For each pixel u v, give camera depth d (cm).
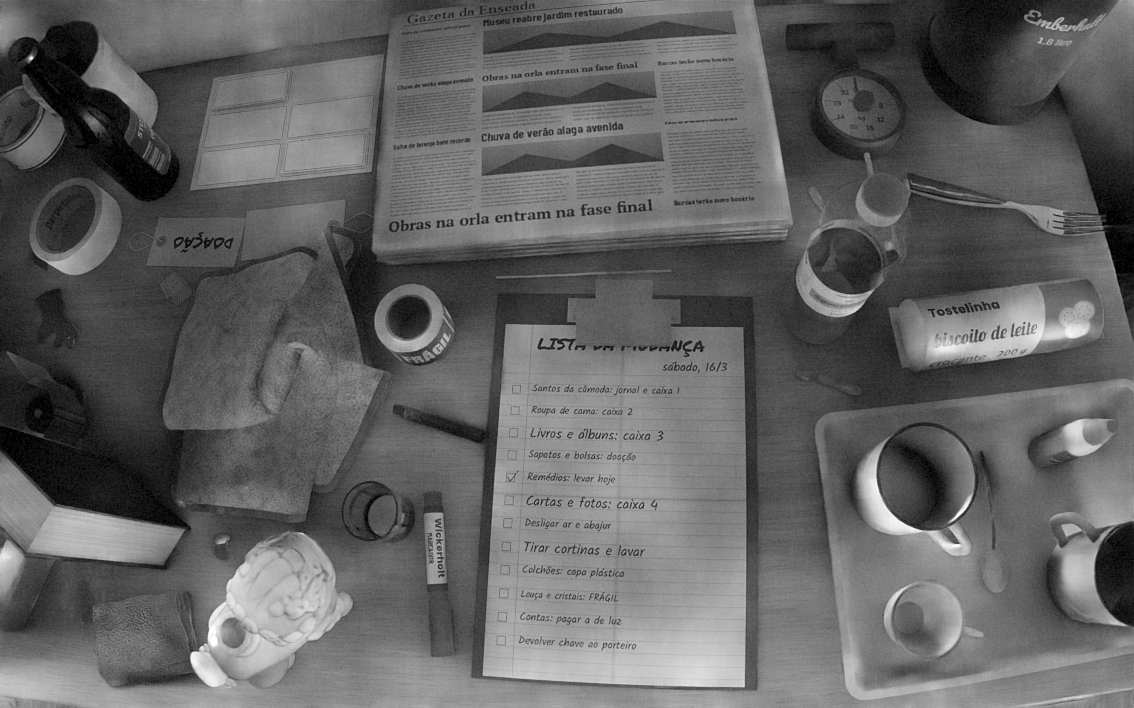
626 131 68.5
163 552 61.6
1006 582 55.6
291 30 83.2
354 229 72.1
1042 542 56.8
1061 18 55.1
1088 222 64.6
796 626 57.2
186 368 66.6
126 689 59.2
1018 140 69.5
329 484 63.6
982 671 52.4
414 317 68.6
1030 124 70.0
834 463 60.6
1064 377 61.5
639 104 69.4
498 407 64.8
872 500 54.1
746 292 66.7
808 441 62.0
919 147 70.1
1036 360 62.3
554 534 60.7
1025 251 65.7
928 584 53.0
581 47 72.1
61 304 72.2
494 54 72.7
